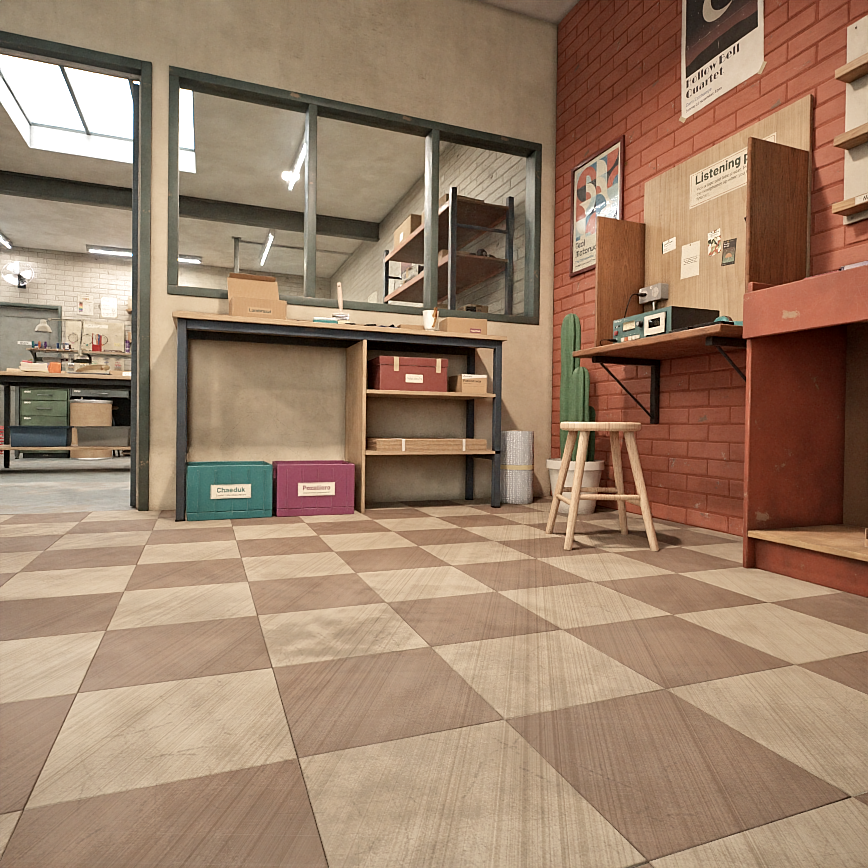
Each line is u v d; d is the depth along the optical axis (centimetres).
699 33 257.5
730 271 239.8
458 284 471.8
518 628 126.2
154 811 65.5
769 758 77.7
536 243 359.2
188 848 59.9
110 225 748.0
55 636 118.1
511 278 404.9
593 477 290.3
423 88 332.4
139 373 281.9
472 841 61.5
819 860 59.4
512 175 414.9
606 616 134.9
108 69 280.3
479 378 311.0
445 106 337.3
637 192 295.1
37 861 57.9
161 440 286.9
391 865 58.0
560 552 202.7
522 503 325.2
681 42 267.5
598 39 325.1
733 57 241.3
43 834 61.7
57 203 674.2
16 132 508.5
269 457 305.3
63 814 64.8
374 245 750.6
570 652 113.2
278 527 243.8
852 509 195.1
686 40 264.7
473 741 80.9
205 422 293.9
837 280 155.3
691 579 168.9
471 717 87.6
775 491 186.5
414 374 296.8
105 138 557.6
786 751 79.4
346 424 314.6
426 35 332.6
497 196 435.5
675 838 62.3
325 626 125.9
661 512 277.5
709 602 146.8
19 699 91.3
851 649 116.6
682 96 267.1
